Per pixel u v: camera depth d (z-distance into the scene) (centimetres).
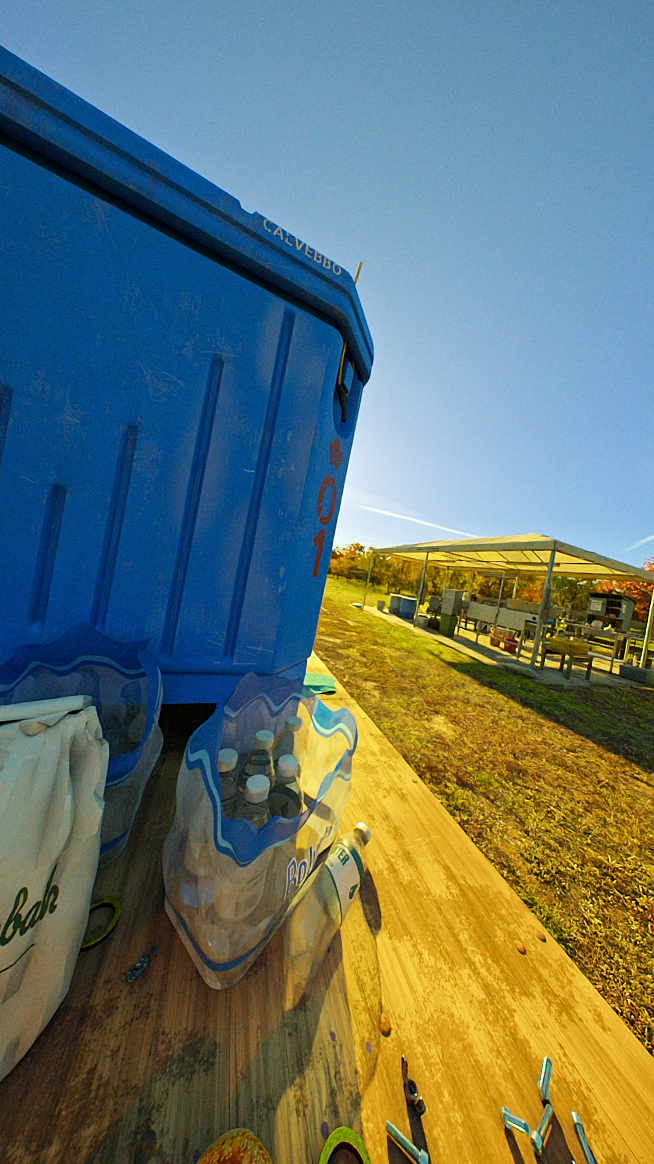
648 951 89.6
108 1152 21.9
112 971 31.0
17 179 44.4
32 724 27.7
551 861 115.4
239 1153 21.1
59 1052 25.7
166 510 55.9
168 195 50.7
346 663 326.0
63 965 26.1
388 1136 24.4
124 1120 23.2
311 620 80.3
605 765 199.8
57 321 47.5
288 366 62.4
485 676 366.9
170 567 57.0
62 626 51.2
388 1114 25.5
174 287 53.3
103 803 29.5
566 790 162.8
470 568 1023.9
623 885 110.6
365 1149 23.4
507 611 553.2
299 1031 29.1
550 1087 28.4
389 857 49.2
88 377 49.7
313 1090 26.0
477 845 116.9
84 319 48.8
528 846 121.2
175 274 53.2
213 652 61.5
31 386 47.0
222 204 54.0
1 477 46.6
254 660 65.1
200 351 55.8
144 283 51.5
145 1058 26.1
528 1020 32.7
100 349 50.0
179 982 31.0
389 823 56.2
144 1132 22.8
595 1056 30.9
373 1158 23.4
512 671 424.9
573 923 94.2
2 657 48.5
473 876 48.5
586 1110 27.4
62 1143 21.9
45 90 44.1
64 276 47.4
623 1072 30.1
